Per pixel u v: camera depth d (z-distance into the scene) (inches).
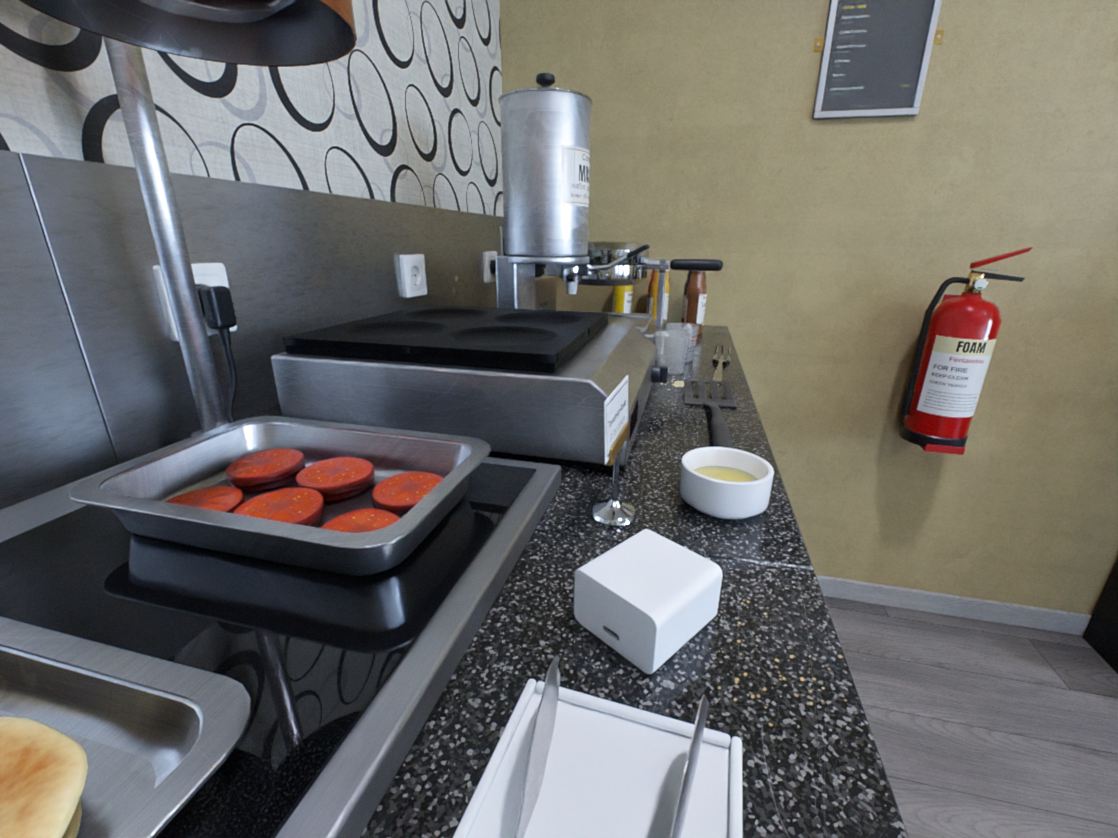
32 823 6.06
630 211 57.00
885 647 57.82
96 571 12.63
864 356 56.02
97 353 19.44
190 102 22.56
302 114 28.89
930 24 45.09
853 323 55.19
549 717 9.20
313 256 30.05
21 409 17.33
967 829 39.69
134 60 16.71
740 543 15.85
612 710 9.81
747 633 12.19
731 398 29.79
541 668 11.12
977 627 60.96
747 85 50.40
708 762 8.99
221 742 7.36
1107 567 57.03
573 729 9.58
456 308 32.90
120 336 20.19
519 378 19.81
